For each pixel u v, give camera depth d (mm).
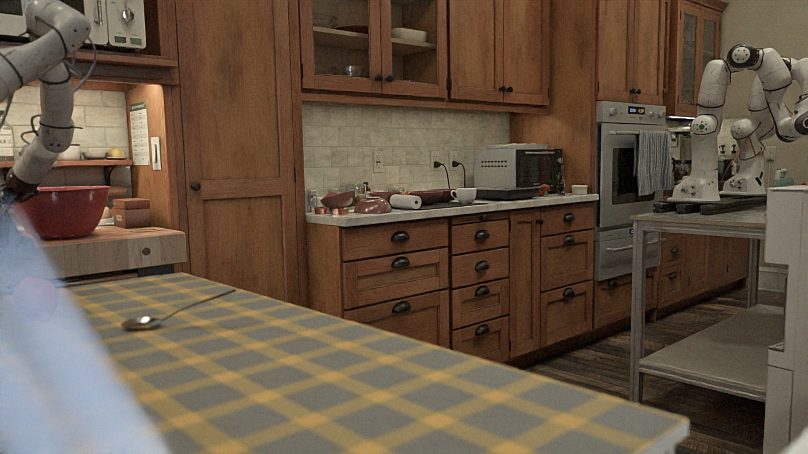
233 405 708
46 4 1314
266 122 2442
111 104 2399
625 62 3732
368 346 922
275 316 1112
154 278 1503
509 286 3133
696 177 2879
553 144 3777
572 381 3180
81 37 1356
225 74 2315
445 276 2816
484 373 798
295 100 2512
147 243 1948
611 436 612
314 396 731
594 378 3217
